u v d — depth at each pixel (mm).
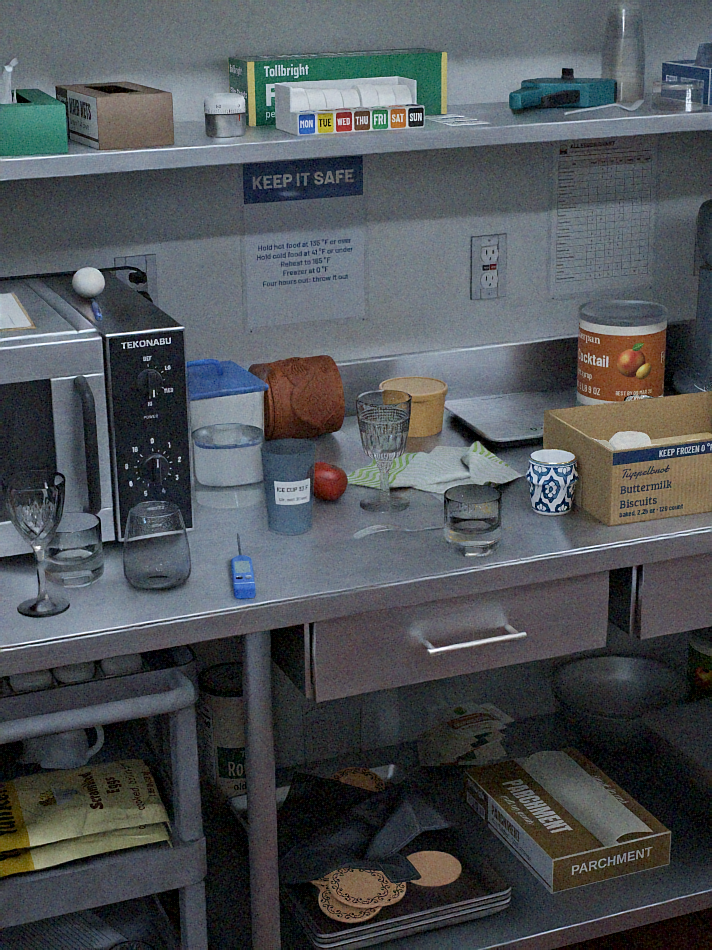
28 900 2336
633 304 3055
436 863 2764
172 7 2706
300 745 3206
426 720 3300
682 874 2783
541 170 3043
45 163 2402
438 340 3065
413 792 2828
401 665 2350
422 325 3043
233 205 2842
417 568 2325
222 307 2888
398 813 2790
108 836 2478
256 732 2340
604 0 2992
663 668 3266
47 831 2416
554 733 3259
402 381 2945
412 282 3011
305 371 2839
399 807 2793
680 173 3155
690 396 2710
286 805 2957
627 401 2674
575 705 3128
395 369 3019
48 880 2339
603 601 2450
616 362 2956
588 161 3071
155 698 2232
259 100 2683
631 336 2938
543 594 2406
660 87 3086
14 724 2166
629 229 3146
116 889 2385
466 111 2842
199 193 2813
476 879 2728
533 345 3113
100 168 2434
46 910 2352
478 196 3010
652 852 2790
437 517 2516
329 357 2879
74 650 2137
